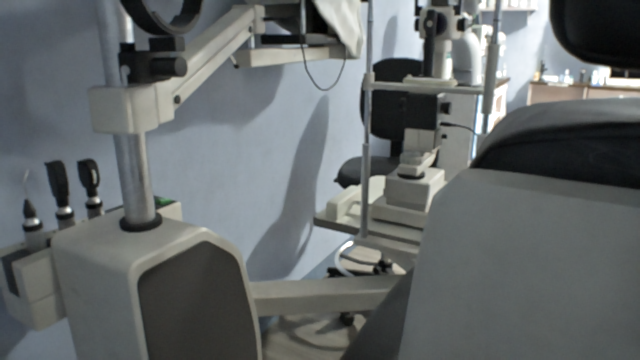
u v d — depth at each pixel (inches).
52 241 28.33
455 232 13.59
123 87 25.69
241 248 63.65
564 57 158.68
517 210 12.32
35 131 36.06
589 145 12.13
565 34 11.97
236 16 40.36
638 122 11.67
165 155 48.73
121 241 27.37
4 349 36.36
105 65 25.75
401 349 17.36
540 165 12.74
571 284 12.26
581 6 11.00
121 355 27.62
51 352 40.21
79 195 40.45
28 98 35.15
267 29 60.93
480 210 12.87
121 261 25.17
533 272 12.71
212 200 56.65
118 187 44.04
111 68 25.65
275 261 72.28
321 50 58.37
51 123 37.13
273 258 71.60
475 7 98.08
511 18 163.99
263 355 66.73
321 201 83.20
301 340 70.10
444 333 15.50
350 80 85.90
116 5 24.71
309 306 39.35
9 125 34.21
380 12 93.34
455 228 13.54
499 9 29.17
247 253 65.12
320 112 77.56
